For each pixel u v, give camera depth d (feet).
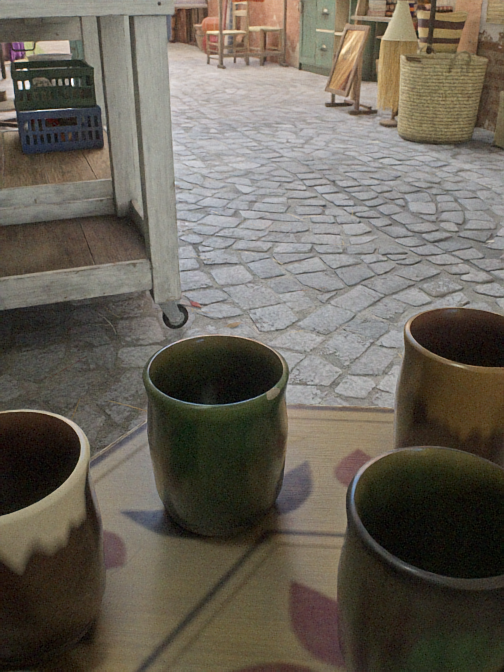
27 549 0.656
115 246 5.437
